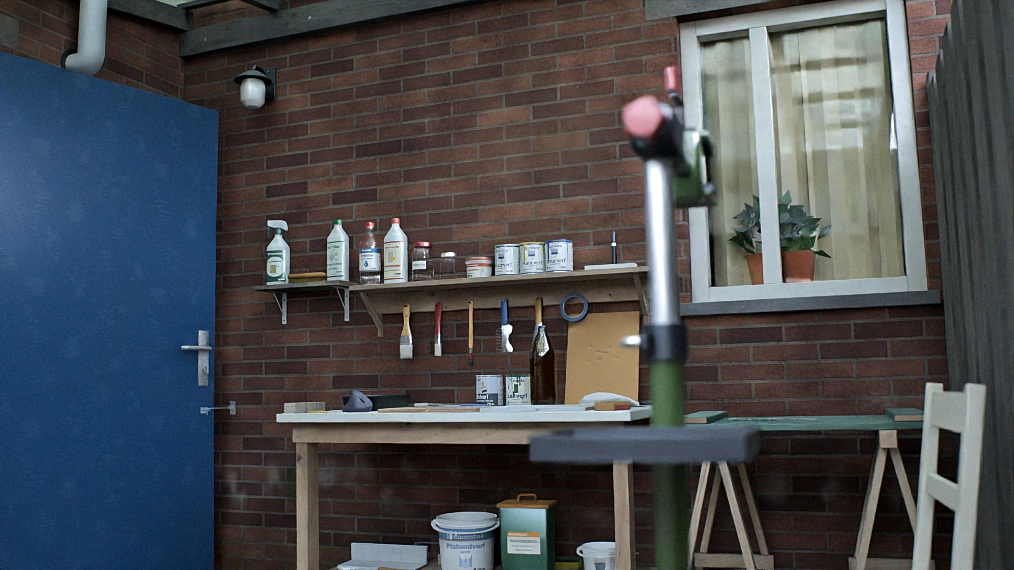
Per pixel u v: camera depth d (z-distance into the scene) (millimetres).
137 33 3777
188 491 3540
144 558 3355
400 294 3516
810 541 2917
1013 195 1624
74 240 3228
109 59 3619
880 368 2889
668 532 1122
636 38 3290
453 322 3450
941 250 2812
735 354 3061
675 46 3235
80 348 3215
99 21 3403
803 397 2968
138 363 3405
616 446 972
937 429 1912
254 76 3694
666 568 1120
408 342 3450
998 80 1654
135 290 3419
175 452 3507
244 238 3839
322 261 3687
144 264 3460
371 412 2966
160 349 3489
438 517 3130
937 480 1796
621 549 2602
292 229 3754
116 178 3387
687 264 3148
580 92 3350
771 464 2985
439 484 3409
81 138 3279
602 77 3324
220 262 3874
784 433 2979
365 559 3260
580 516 3202
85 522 3174
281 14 3825
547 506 2886
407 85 3619
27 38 3237
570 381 3183
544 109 3396
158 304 3498
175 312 3559
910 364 2858
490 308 3400
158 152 3549
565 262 3170
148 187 3500
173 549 3461
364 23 3699
